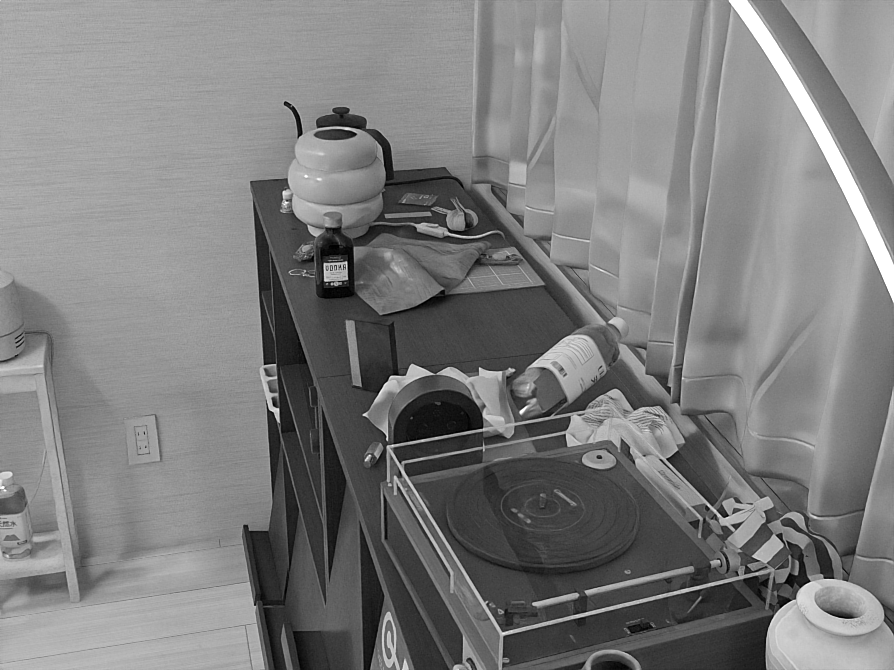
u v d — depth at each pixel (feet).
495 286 6.526
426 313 6.219
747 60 4.420
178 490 9.046
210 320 8.516
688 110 4.833
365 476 4.804
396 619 4.029
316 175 6.897
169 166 7.966
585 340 5.215
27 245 7.953
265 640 8.015
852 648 3.157
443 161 8.444
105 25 7.483
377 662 4.908
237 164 8.077
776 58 2.569
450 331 6.026
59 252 8.028
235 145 8.018
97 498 8.900
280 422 7.835
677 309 5.216
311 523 6.944
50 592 8.712
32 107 7.583
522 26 6.836
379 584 4.887
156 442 8.799
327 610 5.995
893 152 3.525
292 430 7.882
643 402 5.843
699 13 4.660
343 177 6.887
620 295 5.633
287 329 7.557
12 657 8.083
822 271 4.253
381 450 4.925
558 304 6.949
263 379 8.251
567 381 5.117
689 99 4.812
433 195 7.874
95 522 8.983
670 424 5.034
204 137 7.942
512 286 6.528
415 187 8.041
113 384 8.539
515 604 3.453
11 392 7.812
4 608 8.545
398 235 7.230
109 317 8.315
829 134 2.405
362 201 7.011
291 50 7.841
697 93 4.791
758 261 4.739
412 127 8.278
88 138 7.754
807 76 2.479
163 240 8.175
